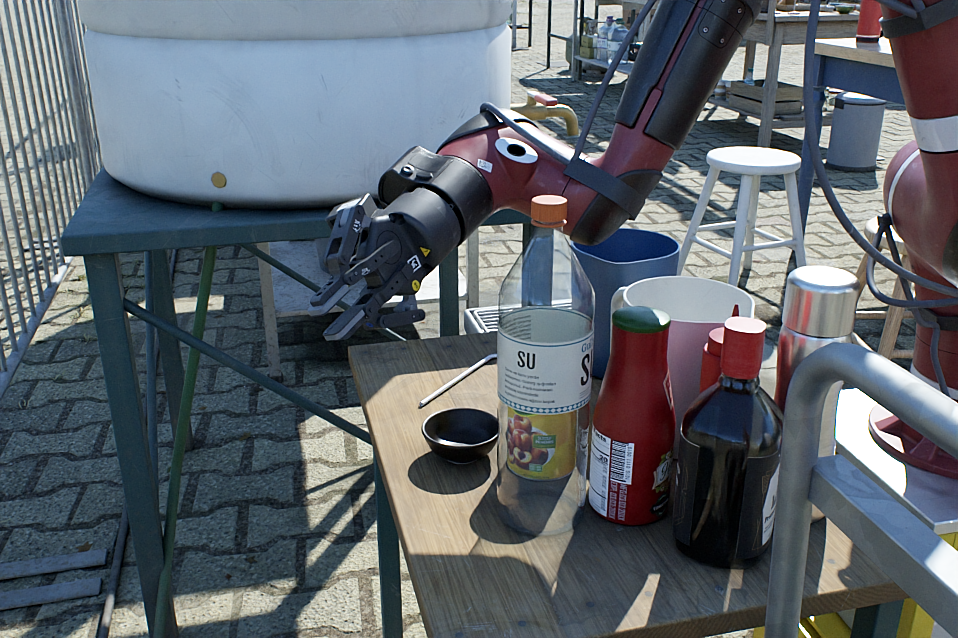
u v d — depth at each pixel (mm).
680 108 890
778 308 2902
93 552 1714
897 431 1112
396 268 848
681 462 812
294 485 1949
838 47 3015
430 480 962
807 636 1228
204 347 1323
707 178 2987
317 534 1786
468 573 819
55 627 1539
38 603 1589
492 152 921
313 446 2098
